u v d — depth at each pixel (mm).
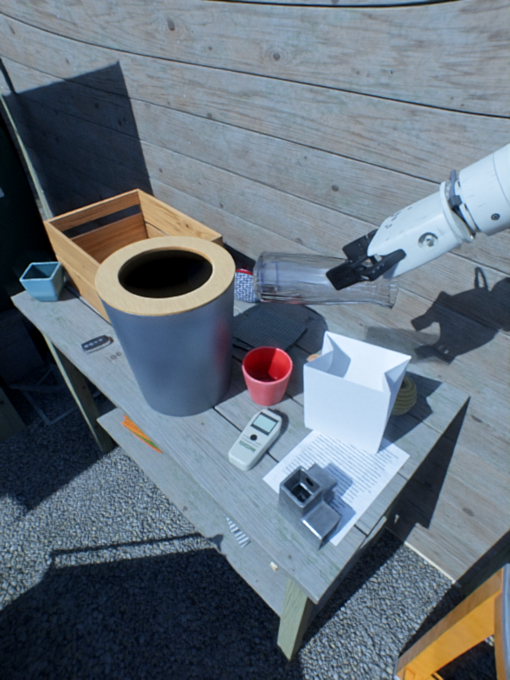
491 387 869
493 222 419
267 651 1219
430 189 750
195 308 660
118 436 1520
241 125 989
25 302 1176
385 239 483
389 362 720
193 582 1359
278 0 772
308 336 1051
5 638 1273
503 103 613
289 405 889
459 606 776
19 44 1552
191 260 859
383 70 702
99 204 1184
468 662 1214
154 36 1040
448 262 796
